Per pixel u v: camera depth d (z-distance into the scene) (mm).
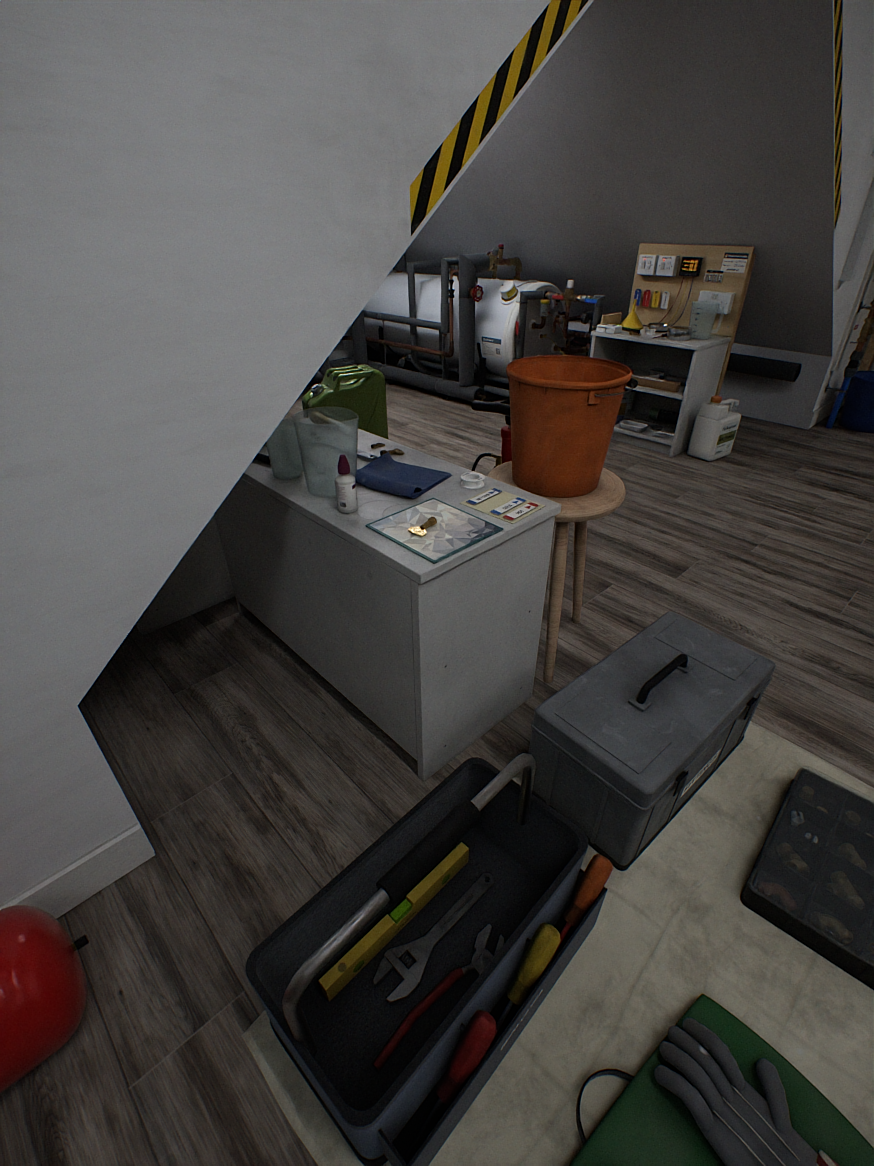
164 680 1358
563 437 1055
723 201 2187
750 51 1615
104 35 515
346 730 1220
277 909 899
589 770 907
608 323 2713
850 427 2937
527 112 2243
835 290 2359
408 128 763
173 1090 704
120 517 712
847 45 1550
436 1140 586
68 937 758
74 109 523
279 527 1140
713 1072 660
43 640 707
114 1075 716
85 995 731
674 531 1983
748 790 1077
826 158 1810
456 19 744
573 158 2359
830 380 2902
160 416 696
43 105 507
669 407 2841
